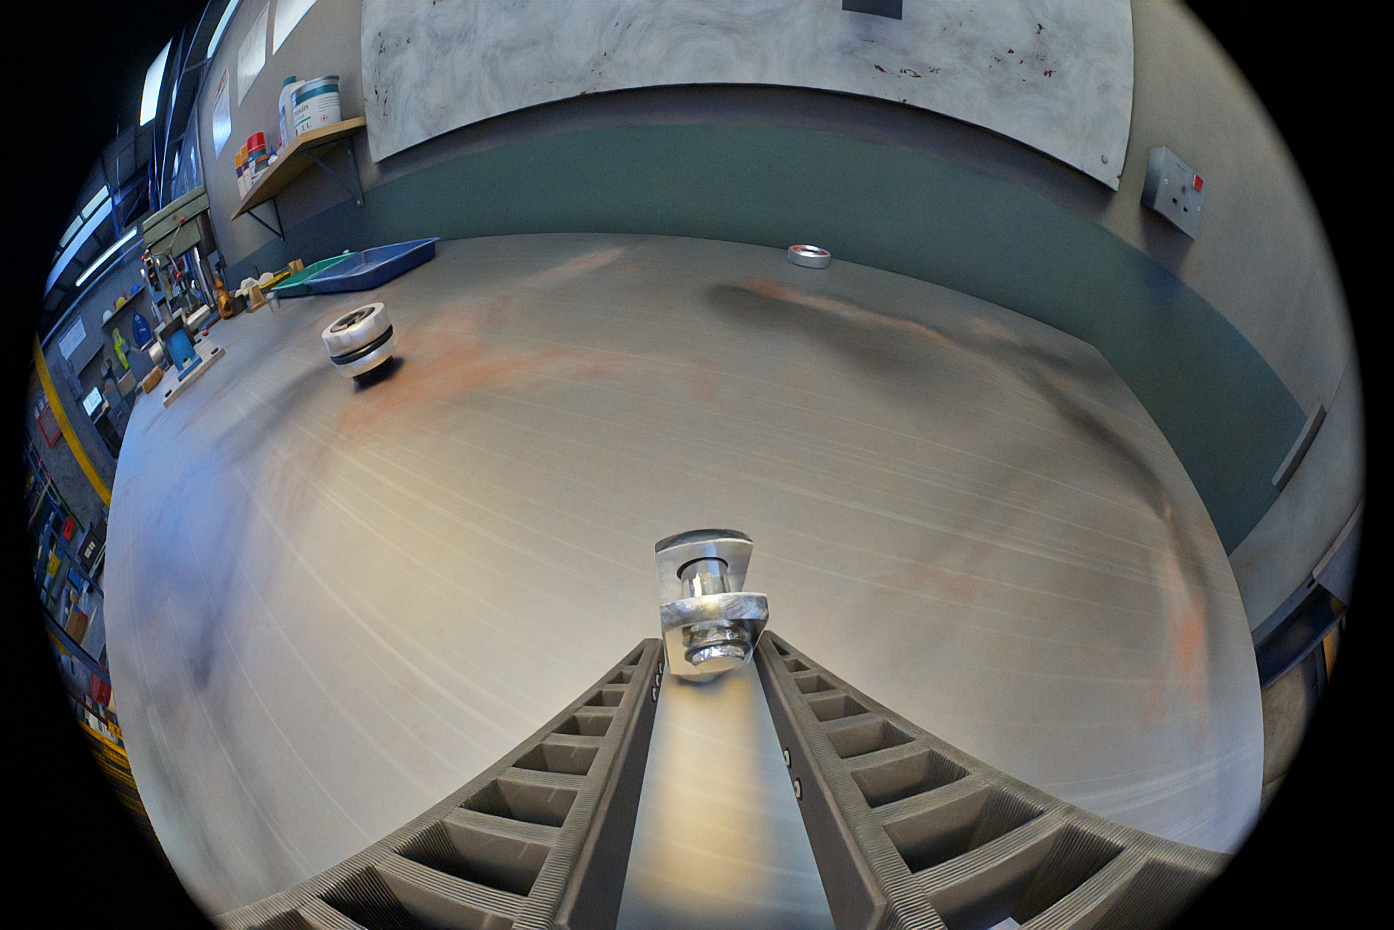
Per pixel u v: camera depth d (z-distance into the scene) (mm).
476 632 109
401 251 491
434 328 275
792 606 120
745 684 102
